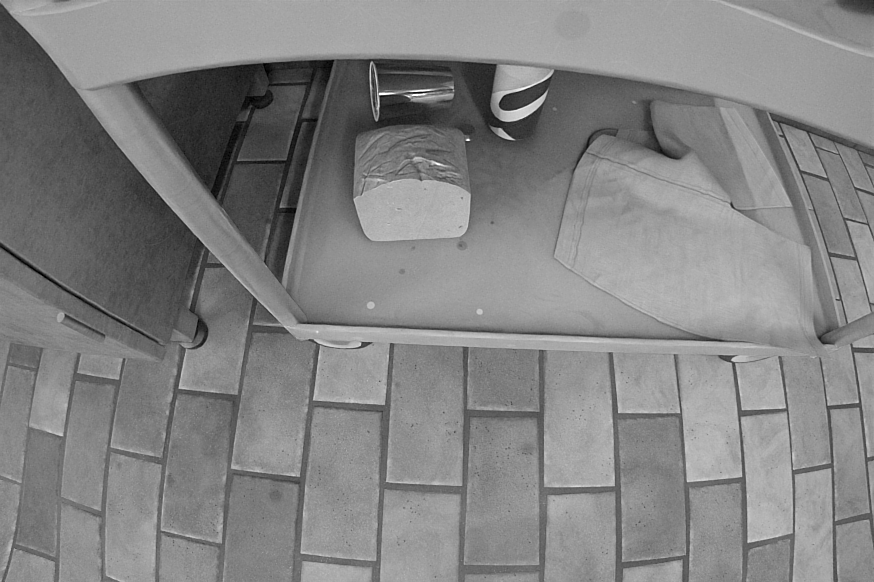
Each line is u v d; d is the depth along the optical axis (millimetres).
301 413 559
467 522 518
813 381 590
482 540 510
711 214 499
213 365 578
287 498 519
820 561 483
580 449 551
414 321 448
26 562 447
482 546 507
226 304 611
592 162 520
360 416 560
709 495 530
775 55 105
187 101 436
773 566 488
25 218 228
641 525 517
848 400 576
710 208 494
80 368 566
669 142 505
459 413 565
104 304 337
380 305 453
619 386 583
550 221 495
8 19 184
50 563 452
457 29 117
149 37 110
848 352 607
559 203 505
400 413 564
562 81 583
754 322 453
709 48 111
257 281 320
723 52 111
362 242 479
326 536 505
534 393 576
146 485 514
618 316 456
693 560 498
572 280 470
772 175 540
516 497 530
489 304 457
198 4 102
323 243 478
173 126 417
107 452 527
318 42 121
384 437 555
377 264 470
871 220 722
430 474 537
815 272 484
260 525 505
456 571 496
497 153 529
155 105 376
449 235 478
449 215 438
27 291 240
